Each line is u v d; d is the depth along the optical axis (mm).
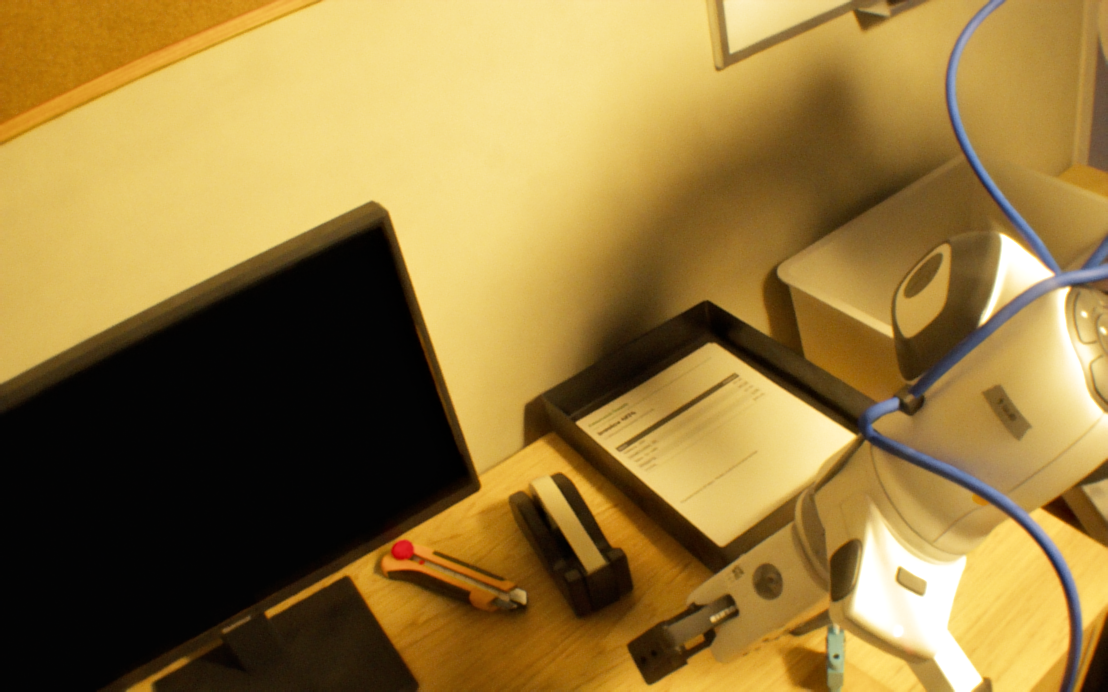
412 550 1001
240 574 821
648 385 1174
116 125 756
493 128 981
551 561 940
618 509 1027
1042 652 781
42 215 746
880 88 1323
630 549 979
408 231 972
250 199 857
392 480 871
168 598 789
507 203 1030
